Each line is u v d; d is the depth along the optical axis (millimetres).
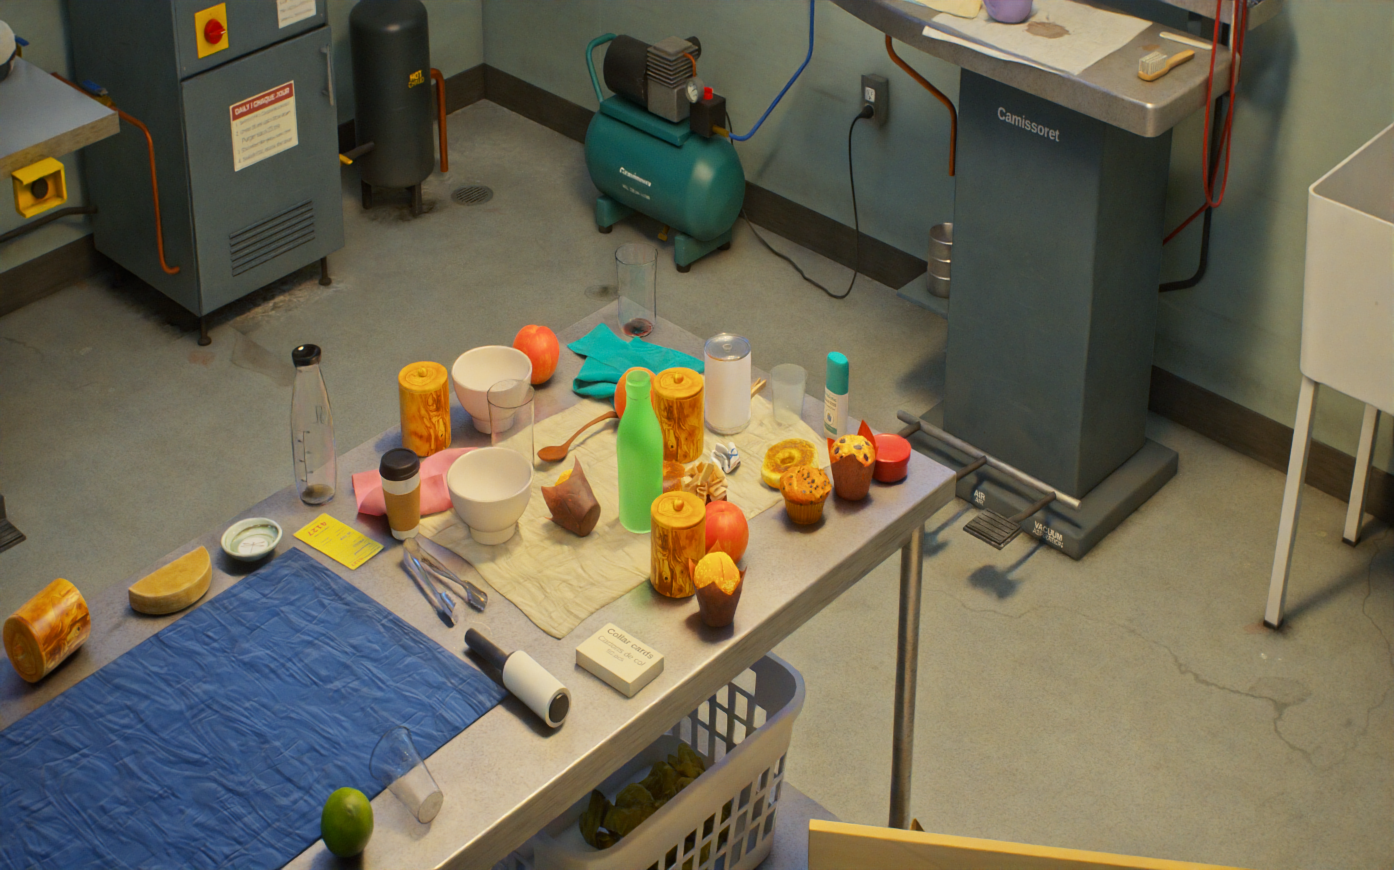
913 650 3447
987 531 4667
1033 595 4758
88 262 6022
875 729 4371
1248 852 4058
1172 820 4136
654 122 6025
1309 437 4469
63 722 2816
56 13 5730
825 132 6003
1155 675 4517
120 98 5608
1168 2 4725
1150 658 4566
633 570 3117
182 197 5509
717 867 3623
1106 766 4271
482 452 3222
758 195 6268
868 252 6006
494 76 7024
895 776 3545
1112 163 4668
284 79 5613
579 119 6767
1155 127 4372
